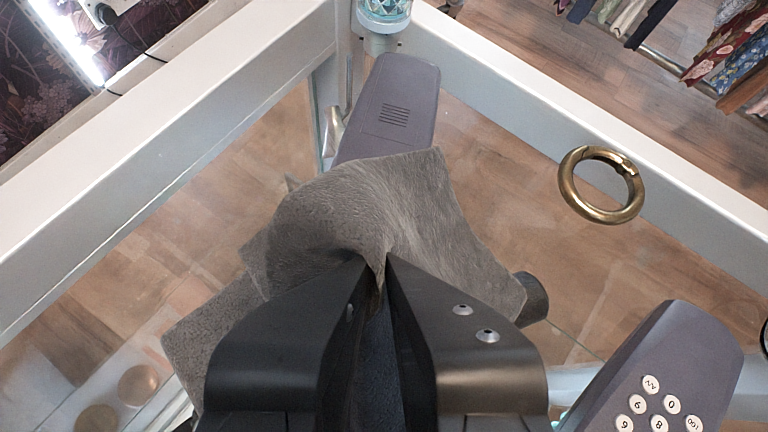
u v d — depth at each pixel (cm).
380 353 14.4
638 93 148.2
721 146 141.9
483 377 6.8
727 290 120.2
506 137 134.9
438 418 6.8
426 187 20.1
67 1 95.6
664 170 24.5
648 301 116.6
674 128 143.2
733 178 136.9
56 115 108.8
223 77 24.2
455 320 8.4
